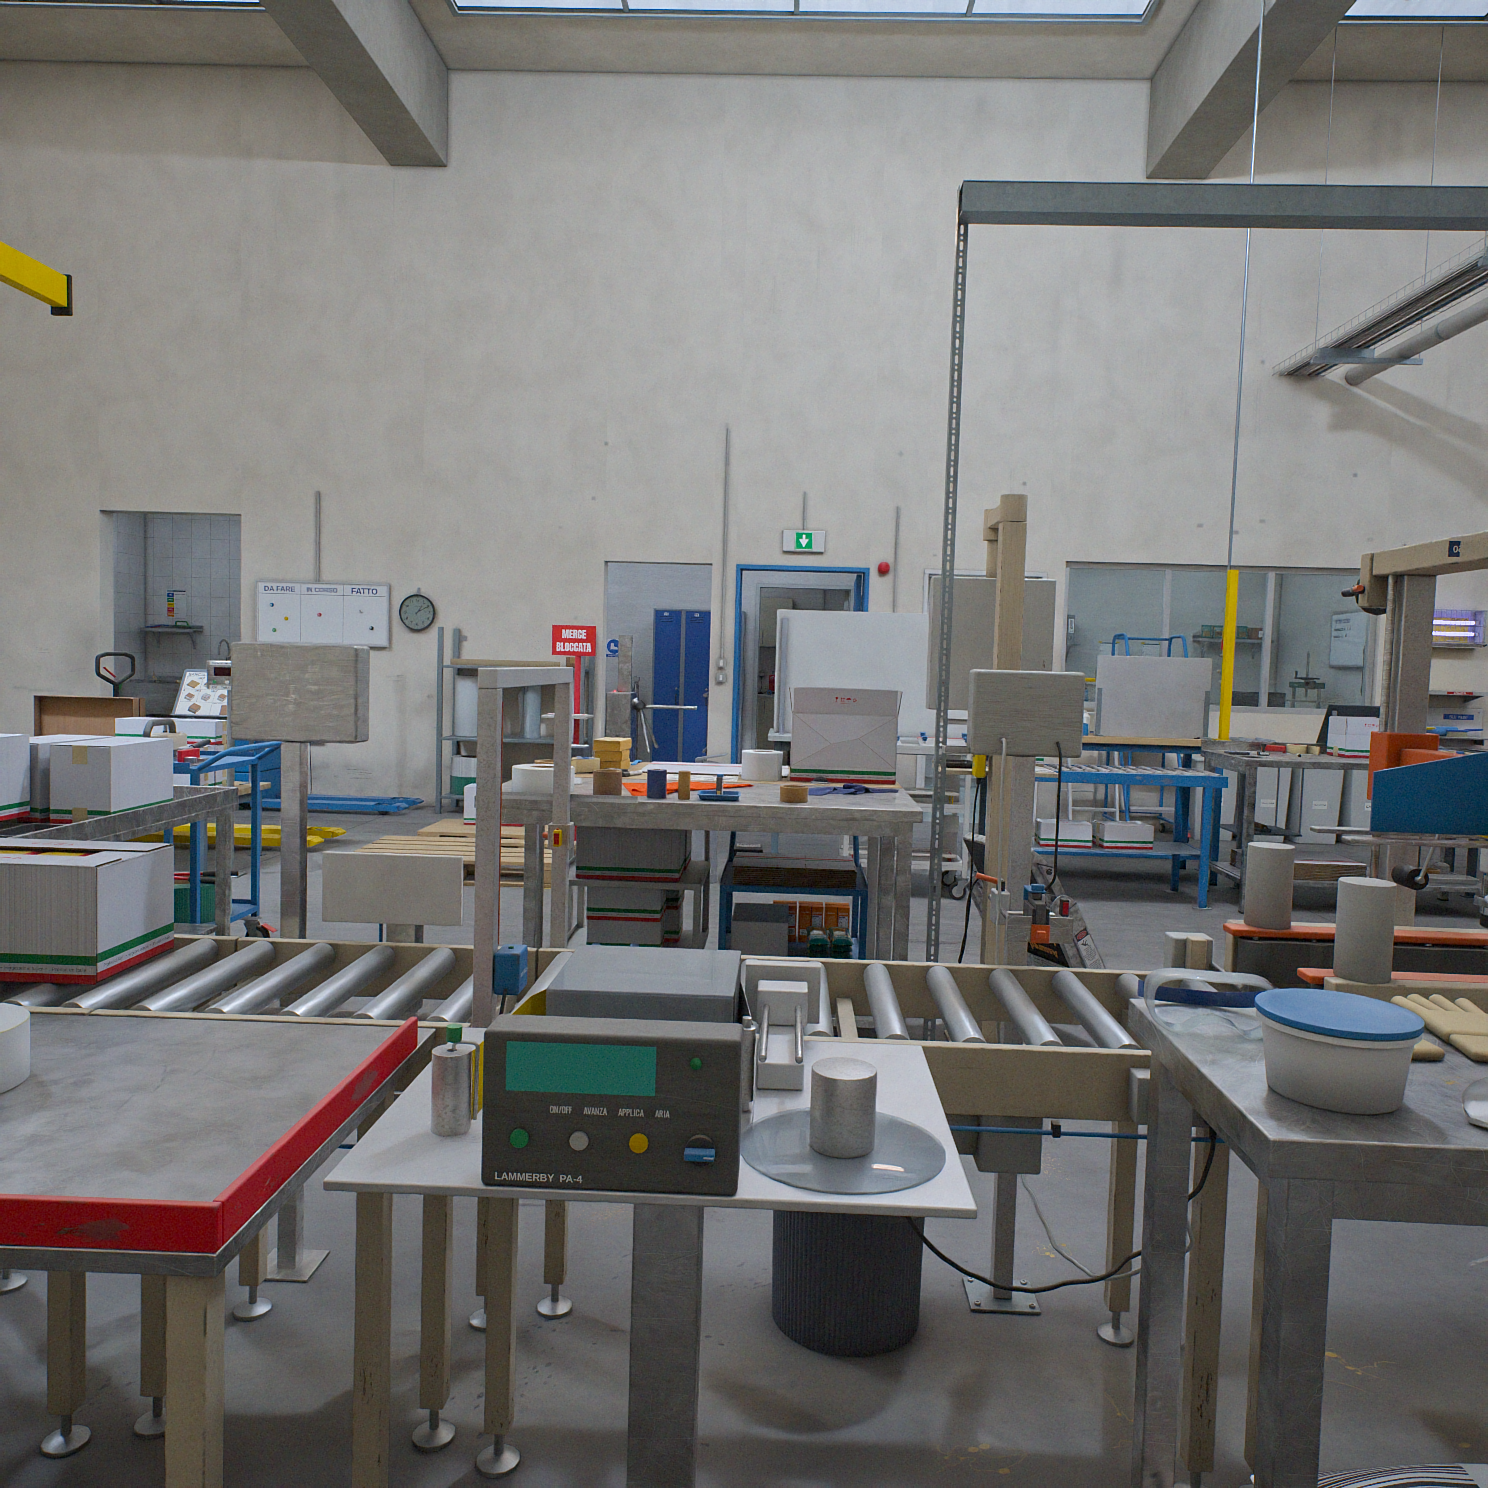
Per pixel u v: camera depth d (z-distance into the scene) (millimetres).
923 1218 2279
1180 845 6830
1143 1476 1574
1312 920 6310
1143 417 9528
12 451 9855
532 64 9410
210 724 6791
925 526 9640
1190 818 9366
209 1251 1120
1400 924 2340
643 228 9569
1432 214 3544
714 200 9537
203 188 9669
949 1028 1927
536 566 9767
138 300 9743
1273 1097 1238
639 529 9720
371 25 7852
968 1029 1863
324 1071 1609
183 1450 1153
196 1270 1121
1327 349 8636
